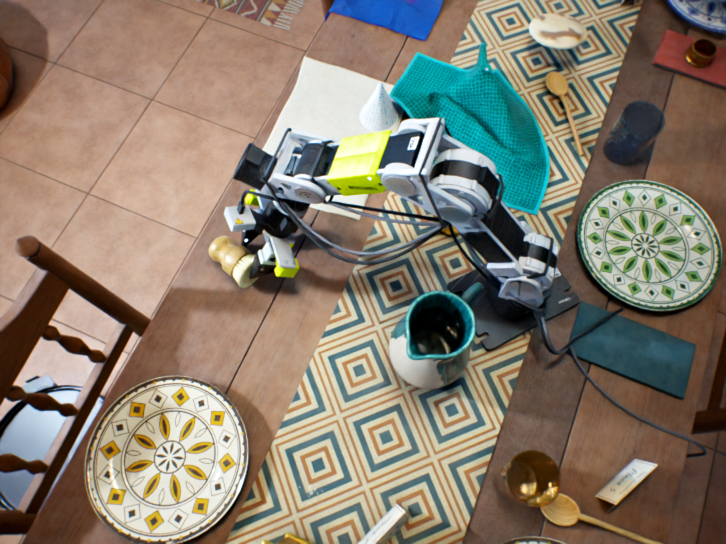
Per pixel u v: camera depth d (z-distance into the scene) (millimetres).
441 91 1091
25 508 948
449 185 659
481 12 1167
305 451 860
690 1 1166
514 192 1013
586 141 1054
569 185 1021
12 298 1736
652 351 906
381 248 979
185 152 1919
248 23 2118
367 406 884
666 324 930
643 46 1136
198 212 1837
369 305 943
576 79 1105
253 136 1941
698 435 1581
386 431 870
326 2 1375
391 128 1068
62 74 2038
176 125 1958
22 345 833
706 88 1098
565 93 1077
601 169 1035
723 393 1010
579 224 971
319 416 879
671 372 894
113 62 2057
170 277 1758
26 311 821
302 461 855
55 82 2026
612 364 899
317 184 746
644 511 829
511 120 1026
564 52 1129
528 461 836
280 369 907
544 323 849
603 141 1057
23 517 938
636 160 1042
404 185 658
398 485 842
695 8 1159
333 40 1145
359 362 908
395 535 818
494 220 737
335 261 973
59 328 1701
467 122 1038
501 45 1136
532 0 1178
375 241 984
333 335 925
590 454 858
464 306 731
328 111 1083
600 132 1064
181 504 828
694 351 906
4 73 1897
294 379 901
